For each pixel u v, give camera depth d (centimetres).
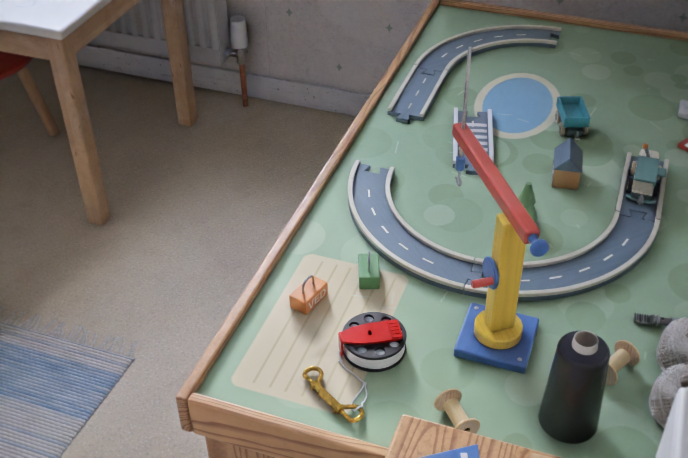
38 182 220.2
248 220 208.0
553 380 98.5
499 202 103.4
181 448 158.9
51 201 214.2
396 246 128.3
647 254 127.6
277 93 245.8
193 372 109.9
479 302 120.5
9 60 209.9
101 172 201.3
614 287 122.5
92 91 253.0
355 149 148.4
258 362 112.7
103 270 195.2
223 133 235.9
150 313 184.9
